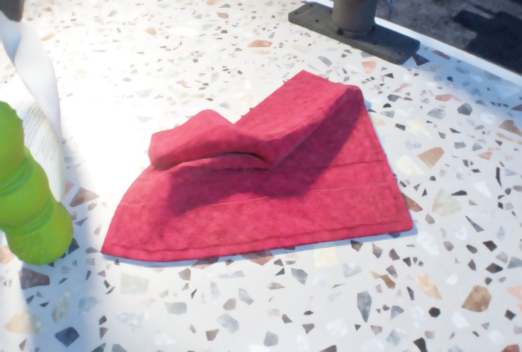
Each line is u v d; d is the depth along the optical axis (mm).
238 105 533
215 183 442
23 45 430
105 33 672
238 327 343
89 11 732
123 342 334
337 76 570
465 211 414
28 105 452
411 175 449
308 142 480
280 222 408
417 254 384
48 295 362
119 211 420
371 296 358
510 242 387
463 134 490
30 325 342
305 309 352
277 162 443
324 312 350
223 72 582
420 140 484
